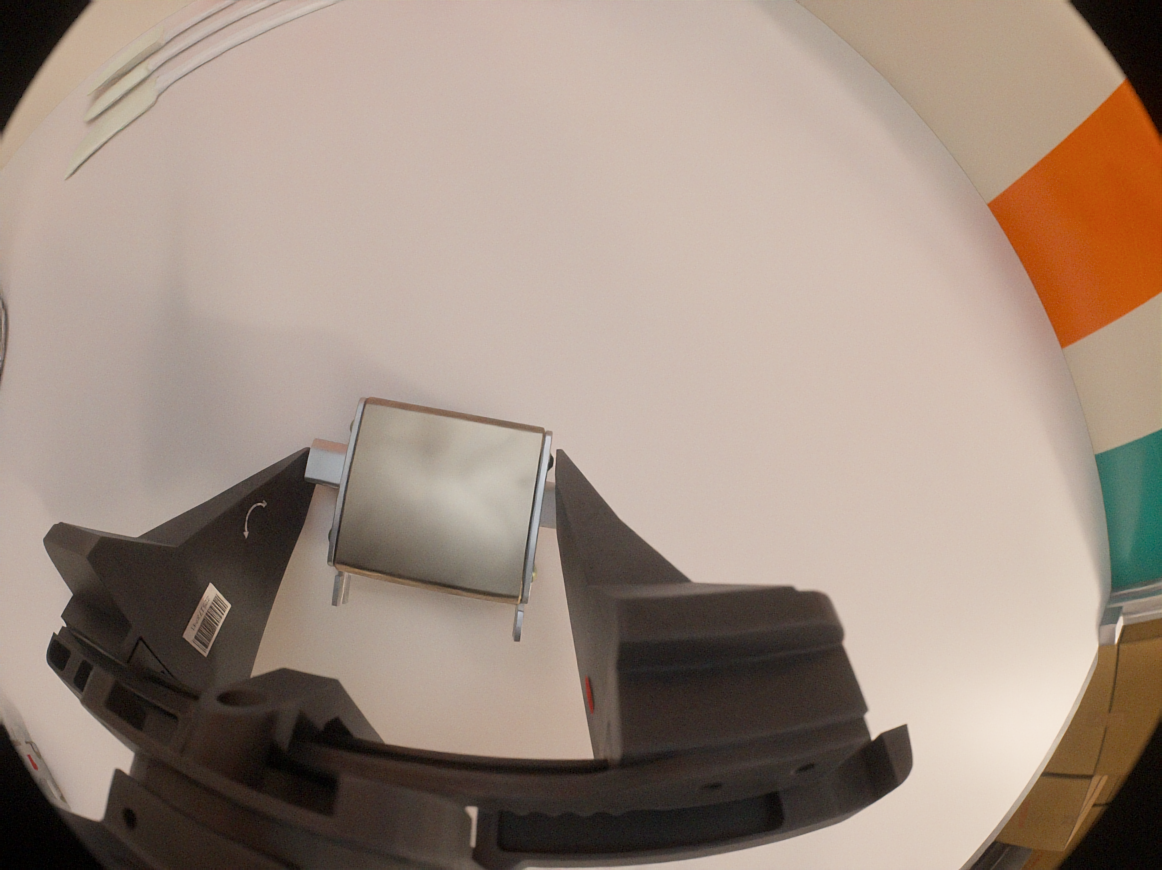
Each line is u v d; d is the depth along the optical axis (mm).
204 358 135
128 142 146
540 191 175
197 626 73
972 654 163
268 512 103
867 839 130
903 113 278
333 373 144
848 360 184
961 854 129
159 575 65
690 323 172
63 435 111
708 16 252
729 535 155
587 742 129
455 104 182
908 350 194
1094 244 179
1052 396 229
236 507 91
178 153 151
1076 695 177
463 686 128
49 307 118
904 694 151
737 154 204
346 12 195
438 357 151
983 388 204
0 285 103
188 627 70
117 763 80
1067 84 117
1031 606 179
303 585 126
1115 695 261
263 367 139
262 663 116
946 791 142
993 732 155
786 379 174
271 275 147
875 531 166
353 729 58
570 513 94
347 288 151
